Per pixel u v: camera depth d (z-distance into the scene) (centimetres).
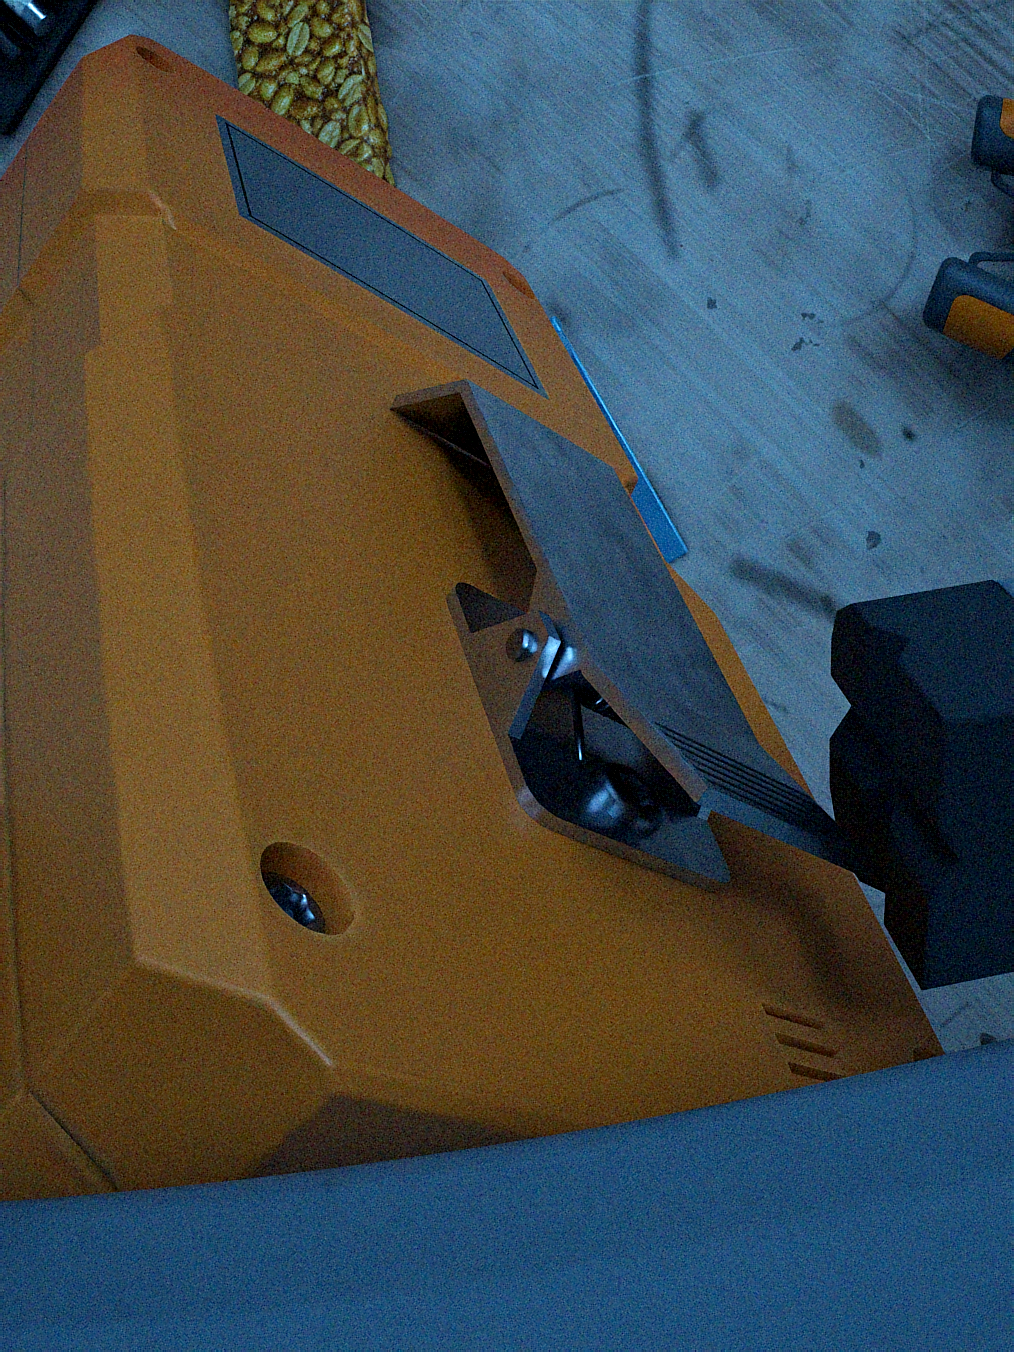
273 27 42.1
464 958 7.1
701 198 39.8
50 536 8.9
